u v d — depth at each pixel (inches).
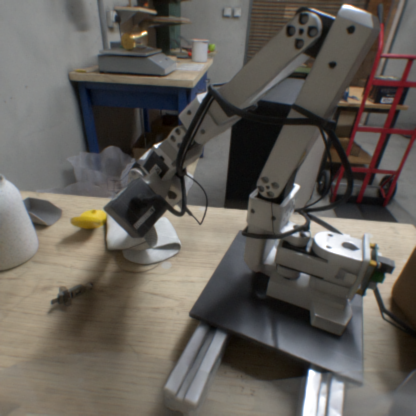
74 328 12.20
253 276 13.19
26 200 18.96
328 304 11.21
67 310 12.94
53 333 11.96
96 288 14.08
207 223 19.12
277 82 9.78
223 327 10.91
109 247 16.20
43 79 49.79
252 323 11.08
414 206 85.72
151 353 11.40
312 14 7.21
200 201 83.28
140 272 15.10
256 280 12.99
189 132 9.92
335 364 9.83
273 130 53.52
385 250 17.45
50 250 16.27
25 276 14.55
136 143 74.74
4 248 14.14
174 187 13.09
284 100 51.48
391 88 79.70
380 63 147.20
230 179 63.33
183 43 148.36
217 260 16.11
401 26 135.64
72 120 60.00
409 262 13.07
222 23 142.15
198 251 16.70
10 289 13.82
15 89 43.62
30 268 15.03
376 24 7.40
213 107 9.84
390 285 15.01
